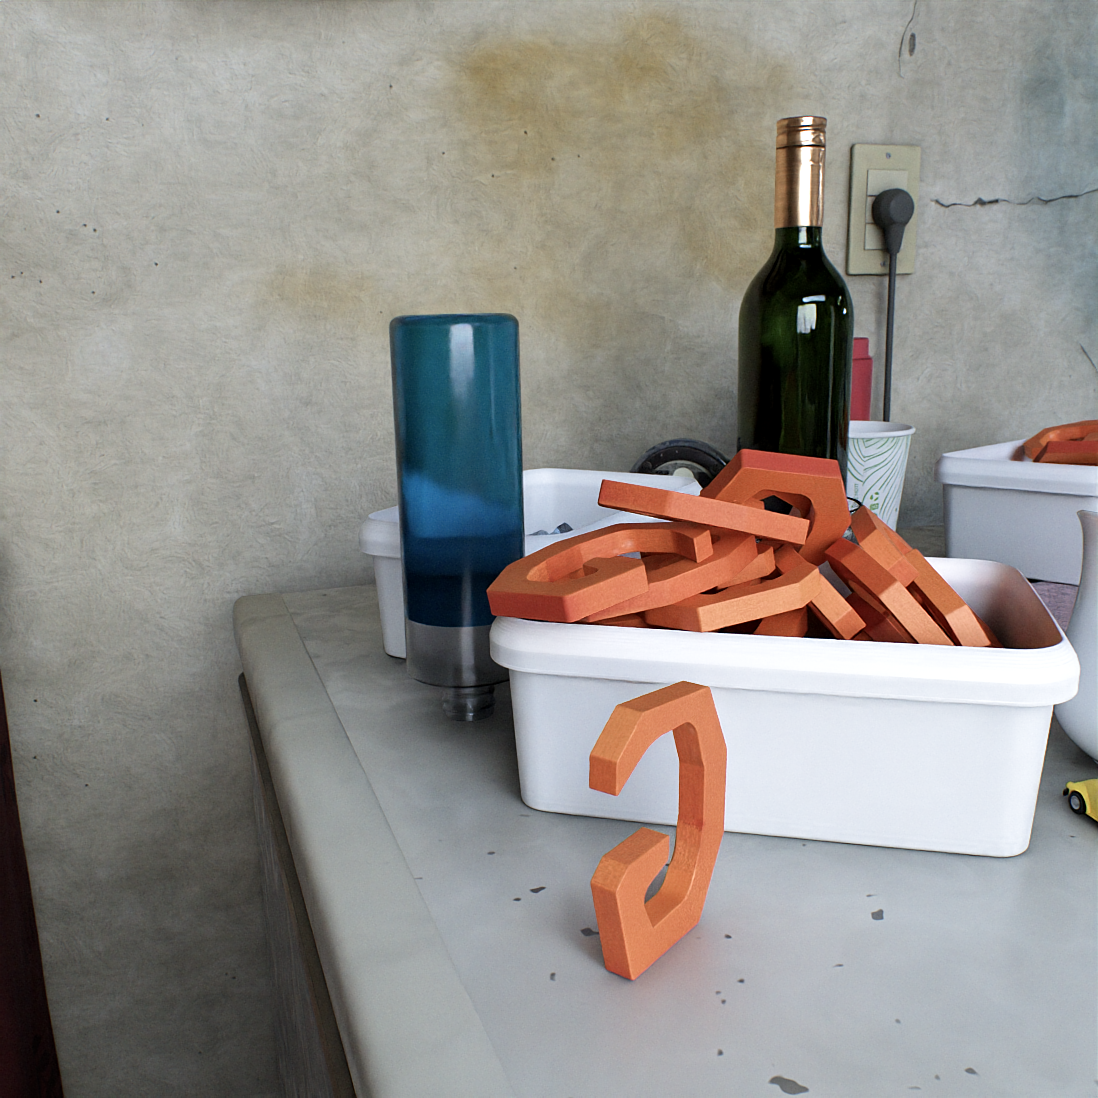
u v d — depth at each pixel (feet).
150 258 2.708
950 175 3.449
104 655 2.870
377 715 1.808
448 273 2.970
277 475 2.926
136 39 2.597
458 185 2.929
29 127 2.560
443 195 2.921
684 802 1.186
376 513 2.111
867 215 3.347
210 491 2.875
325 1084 1.479
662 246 3.166
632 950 1.089
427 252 2.938
